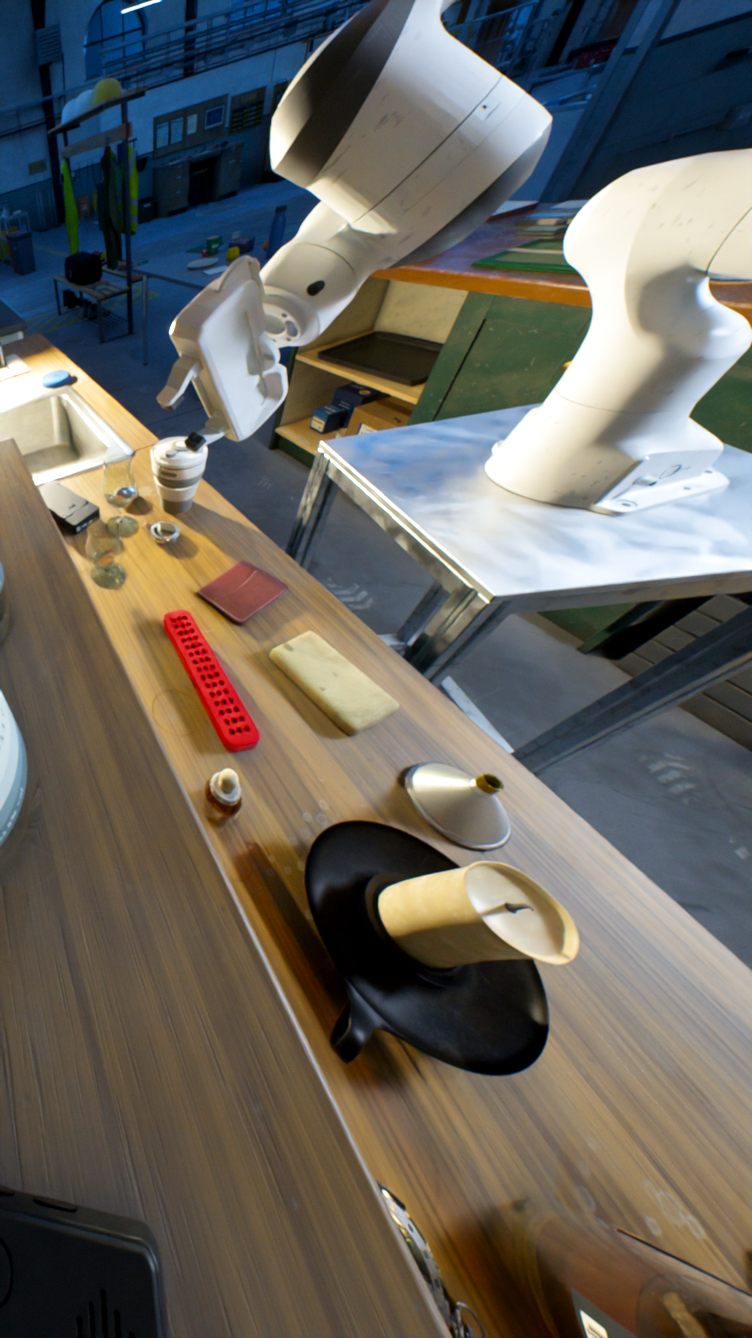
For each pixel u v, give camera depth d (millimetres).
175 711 497
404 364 1579
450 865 326
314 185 333
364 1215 110
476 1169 255
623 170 2693
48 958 159
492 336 1148
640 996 285
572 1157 251
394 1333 99
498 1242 239
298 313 385
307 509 879
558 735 828
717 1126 248
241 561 629
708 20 2267
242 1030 136
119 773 200
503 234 1271
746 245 390
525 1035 266
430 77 266
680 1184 238
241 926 154
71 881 175
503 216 1380
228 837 399
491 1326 224
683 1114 253
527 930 215
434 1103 274
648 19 2265
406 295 1677
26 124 10726
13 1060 143
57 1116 133
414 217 303
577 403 527
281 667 496
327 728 446
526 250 1127
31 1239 112
